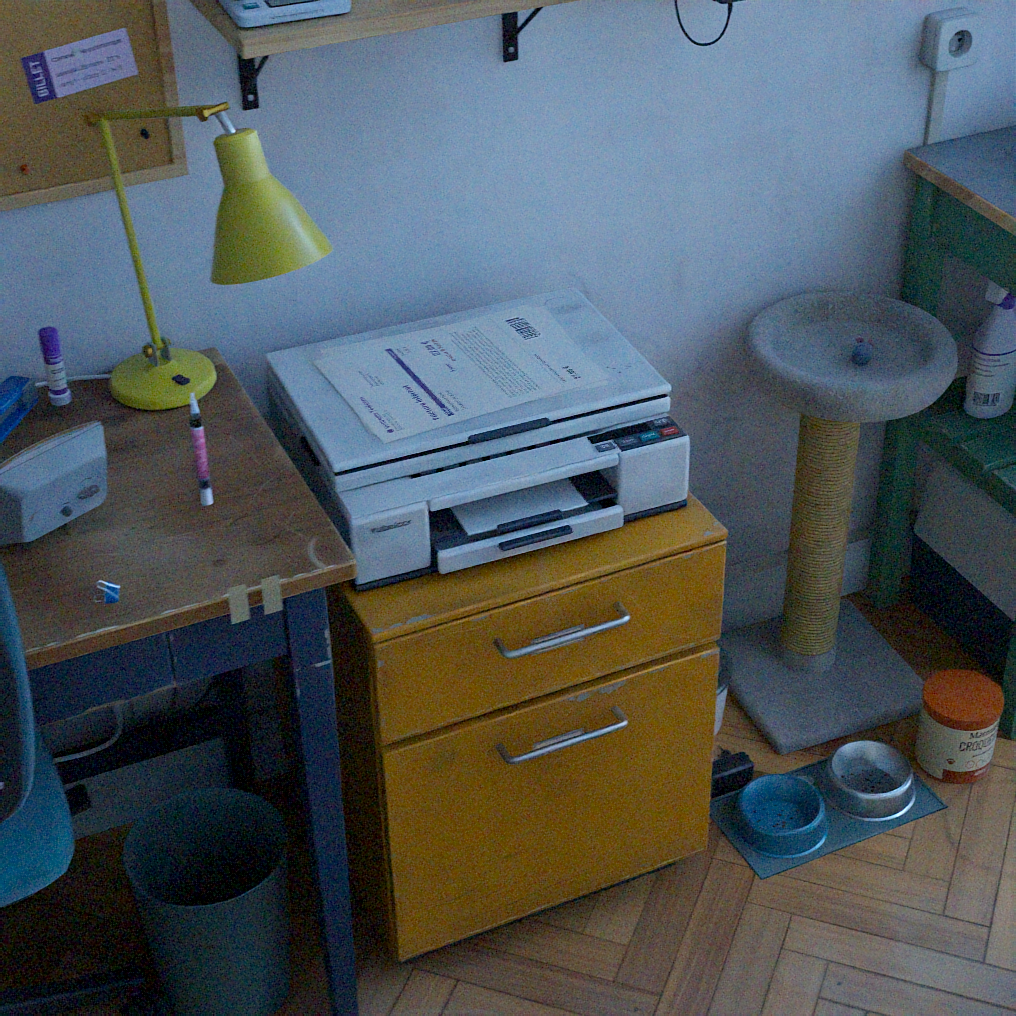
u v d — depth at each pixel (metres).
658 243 2.450
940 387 2.379
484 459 2.148
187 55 2.026
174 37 2.009
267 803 2.231
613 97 2.296
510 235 2.340
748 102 2.390
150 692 1.852
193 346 2.226
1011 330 2.606
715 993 2.299
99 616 1.773
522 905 2.312
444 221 2.286
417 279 2.314
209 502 1.927
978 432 2.653
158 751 2.447
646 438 2.079
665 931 2.386
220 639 1.857
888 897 2.428
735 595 2.866
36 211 2.047
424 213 2.267
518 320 2.239
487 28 2.169
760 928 2.387
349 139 2.168
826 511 2.602
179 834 2.271
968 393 2.665
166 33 1.984
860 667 2.789
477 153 2.254
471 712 2.087
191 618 1.789
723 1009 2.278
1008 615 2.716
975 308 2.777
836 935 2.375
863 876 2.460
